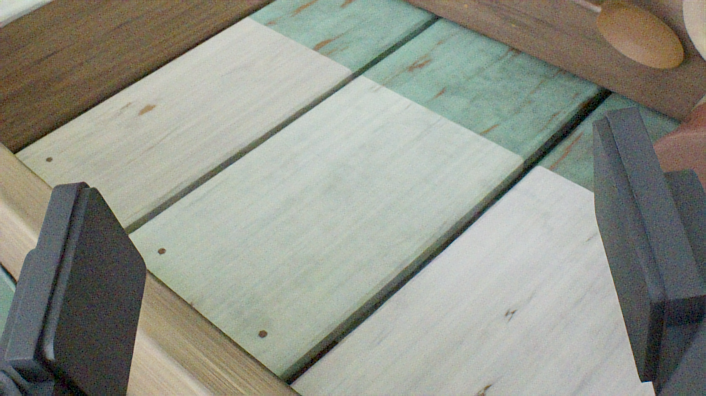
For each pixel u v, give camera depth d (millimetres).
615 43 654
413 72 754
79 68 808
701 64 617
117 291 161
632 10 635
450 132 688
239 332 557
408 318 552
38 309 138
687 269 112
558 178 636
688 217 127
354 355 534
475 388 505
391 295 635
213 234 628
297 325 557
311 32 816
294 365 539
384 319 553
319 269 592
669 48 626
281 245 613
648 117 677
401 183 649
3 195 350
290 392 266
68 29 862
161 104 752
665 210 121
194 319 292
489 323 542
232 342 284
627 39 651
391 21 817
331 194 648
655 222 120
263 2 870
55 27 867
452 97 722
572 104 699
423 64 761
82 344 143
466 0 766
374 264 591
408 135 691
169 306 298
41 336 135
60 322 137
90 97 771
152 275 310
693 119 529
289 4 857
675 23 617
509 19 740
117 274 163
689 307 111
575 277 562
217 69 784
